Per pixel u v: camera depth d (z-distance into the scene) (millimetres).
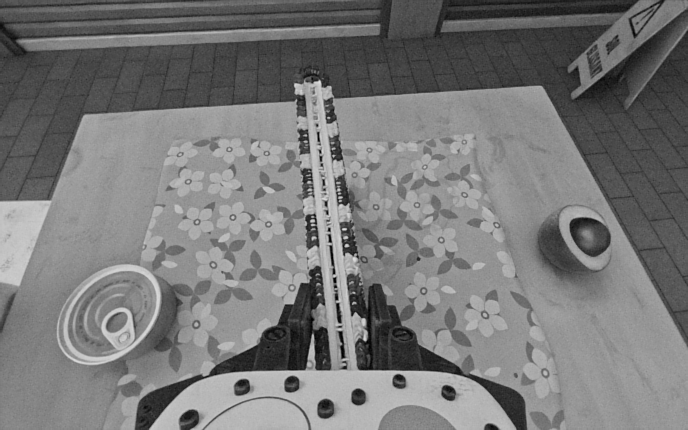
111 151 388
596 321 312
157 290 281
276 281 319
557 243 301
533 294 323
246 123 417
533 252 345
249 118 421
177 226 343
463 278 327
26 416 261
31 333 290
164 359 283
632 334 308
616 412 277
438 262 335
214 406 78
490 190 381
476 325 306
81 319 268
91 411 264
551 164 402
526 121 436
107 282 283
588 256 298
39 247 328
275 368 103
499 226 357
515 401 103
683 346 304
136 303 276
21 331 291
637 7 1368
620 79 1655
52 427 258
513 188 383
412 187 378
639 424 273
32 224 449
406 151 402
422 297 317
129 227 342
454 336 301
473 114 438
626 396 283
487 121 433
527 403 276
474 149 407
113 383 274
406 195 372
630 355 299
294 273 324
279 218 353
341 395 83
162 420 75
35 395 268
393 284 322
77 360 249
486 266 334
